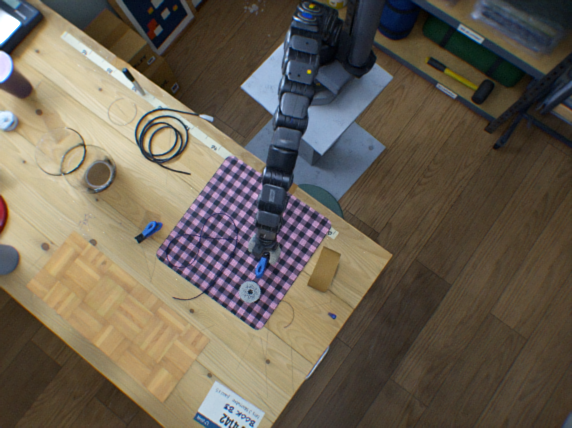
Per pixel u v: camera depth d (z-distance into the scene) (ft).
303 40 2.580
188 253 3.747
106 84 4.080
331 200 4.813
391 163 6.408
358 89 4.298
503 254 6.113
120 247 3.780
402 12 5.664
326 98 4.136
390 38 6.266
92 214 3.843
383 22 6.057
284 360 3.565
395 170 6.387
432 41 6.338
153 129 3.982
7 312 6.136
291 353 3.574
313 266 3.706
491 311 5.969
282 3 6.963
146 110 4.019
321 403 5.799
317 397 5.815
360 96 4.283
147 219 3.823
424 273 6.091
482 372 5.822
